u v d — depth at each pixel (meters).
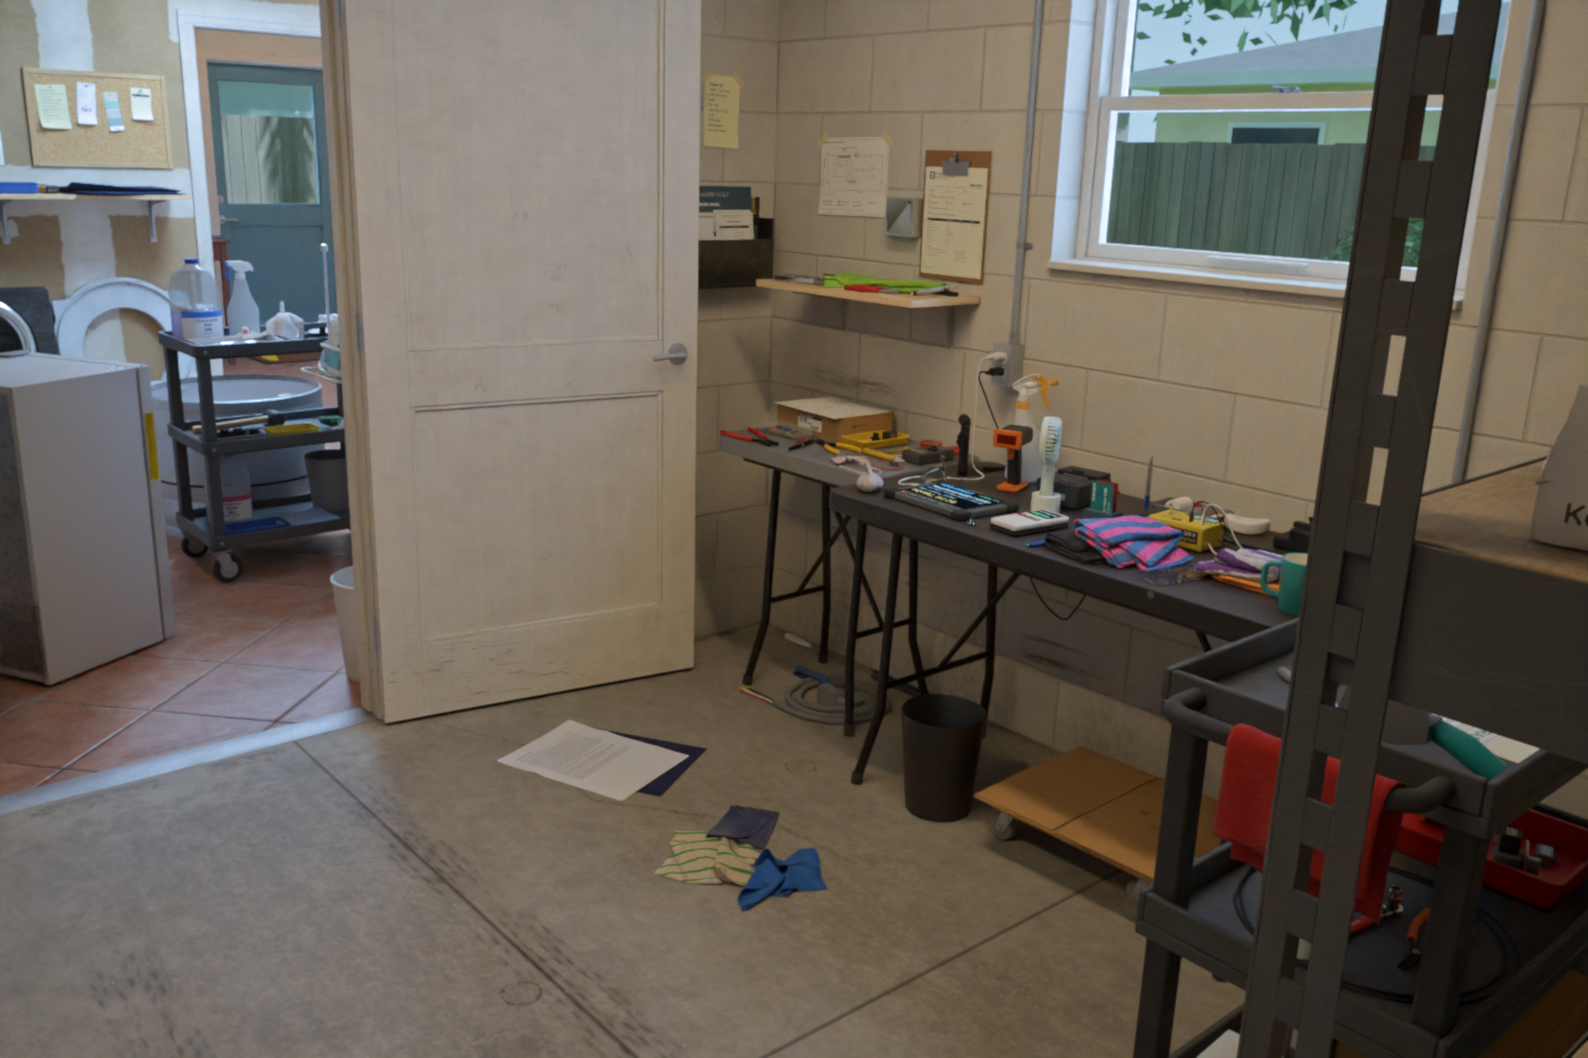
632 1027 2.326
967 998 2.436
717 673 3.936
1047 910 2.732
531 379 3.463
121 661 3.889
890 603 3.129
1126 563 2.555
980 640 3.637
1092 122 3.217
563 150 3.367
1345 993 1.628
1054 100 3.179
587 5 3.307
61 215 6.305
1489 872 1.955
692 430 3.742
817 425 3.694
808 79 3.826
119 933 2.556
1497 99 2.427
